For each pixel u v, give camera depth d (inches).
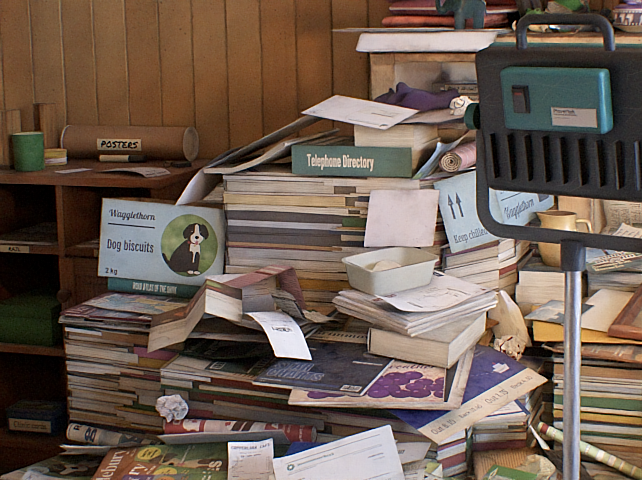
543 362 110.89
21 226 153.54
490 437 107.02
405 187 115.44
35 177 140.51
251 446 102.44
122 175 139.25
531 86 68.45
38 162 143.79
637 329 103.69
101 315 117.45
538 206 116.98
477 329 109.64
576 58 67.58
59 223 140.95
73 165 147.85
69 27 155.44
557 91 67.63
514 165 71.67
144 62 152.99
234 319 109.81
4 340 146.64
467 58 120.04
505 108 69.80
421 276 111.17
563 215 116.62
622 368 103.90
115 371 118.54
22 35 157.67
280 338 106.88
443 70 140.45
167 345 110.22
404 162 114.22
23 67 158.31
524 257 117.76
